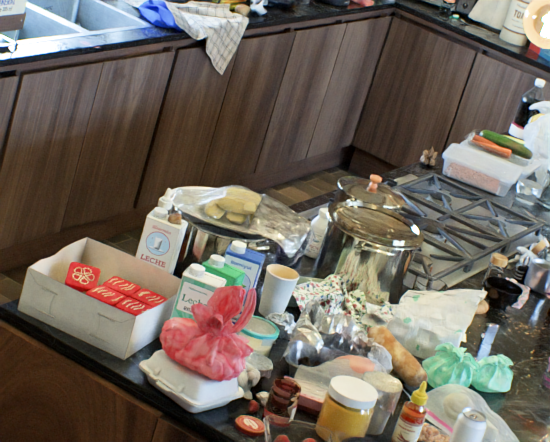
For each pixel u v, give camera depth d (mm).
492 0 8014
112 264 3968
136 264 3943
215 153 7027
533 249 4979
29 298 3744
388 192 4756
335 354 3941
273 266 4138
